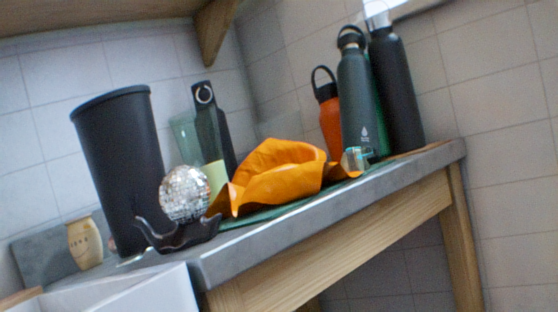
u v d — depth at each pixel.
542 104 0.943
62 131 0.964
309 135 1.306
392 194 0.887
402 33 1.065
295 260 0.695
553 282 1.051
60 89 0.958
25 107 0.902
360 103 0.961
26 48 0.898
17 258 0.878
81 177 0.998
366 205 0.774
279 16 1.233
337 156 1.064
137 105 0.796
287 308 0.680
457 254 1.103
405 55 0.984
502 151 1.026
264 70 1.319
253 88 1.361
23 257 0.887
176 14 1.153
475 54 0.988
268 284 0.656
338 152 1.059
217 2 1.152
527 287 1.091
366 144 0.953
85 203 1.005
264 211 0.735
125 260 0.806
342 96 0.978
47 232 0.925
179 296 0.518
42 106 0.930
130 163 0.799
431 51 1.041
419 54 1.060
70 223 0.888
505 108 0.991
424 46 1.047
